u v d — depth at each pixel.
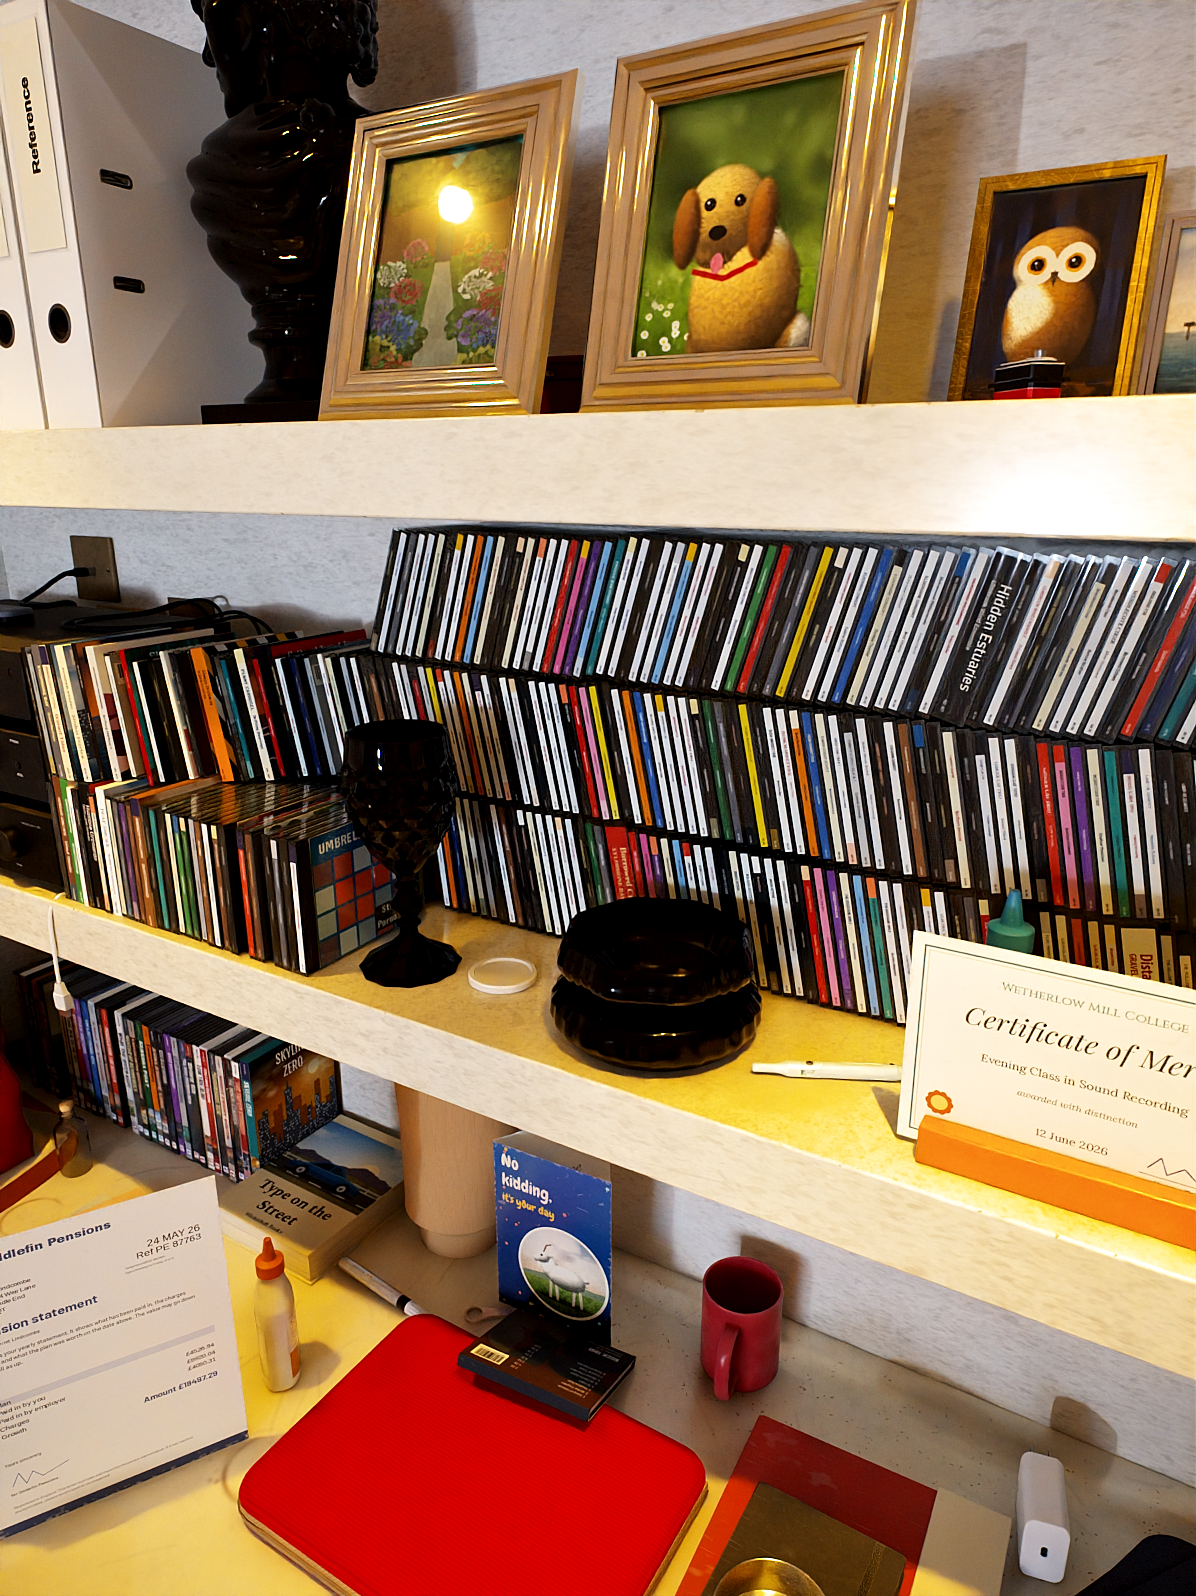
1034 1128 0.633
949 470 0.523
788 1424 1.014
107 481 0.851
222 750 1.021
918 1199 0.639
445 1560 0.855
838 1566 0.842
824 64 0.613
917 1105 0.669
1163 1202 0.589
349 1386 1.017
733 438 0.575
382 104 1.012
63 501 0.887
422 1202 1.208
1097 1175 0.609
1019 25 0.737
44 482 0.893
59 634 1.109
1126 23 0.707
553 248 0.705
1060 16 0.724
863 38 0.599
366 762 0.829
